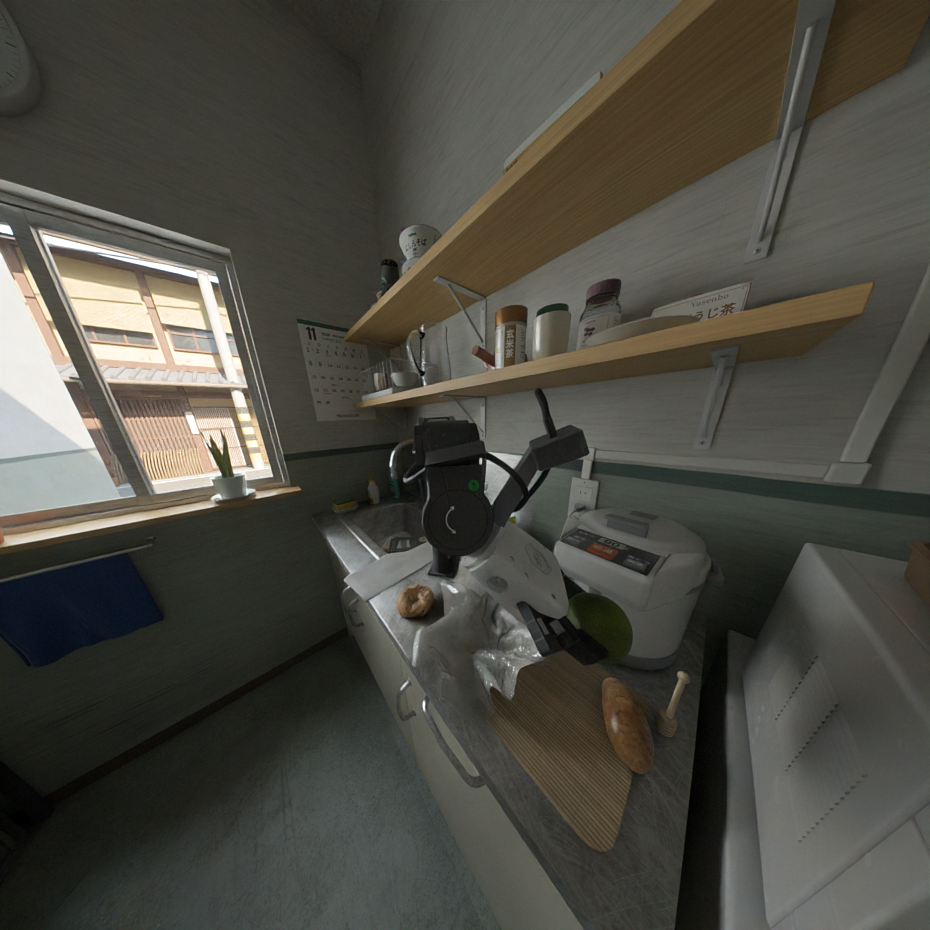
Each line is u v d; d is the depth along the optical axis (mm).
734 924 188
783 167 317
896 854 118
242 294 843
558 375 439
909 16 214
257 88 763
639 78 257
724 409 413
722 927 191
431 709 514
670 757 287
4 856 660
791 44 233
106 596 736
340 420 1151
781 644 281
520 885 372
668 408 469
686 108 284
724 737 313
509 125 569
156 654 886
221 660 1029
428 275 605
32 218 600
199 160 719
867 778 144
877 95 264
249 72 745
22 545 612
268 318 903
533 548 269
